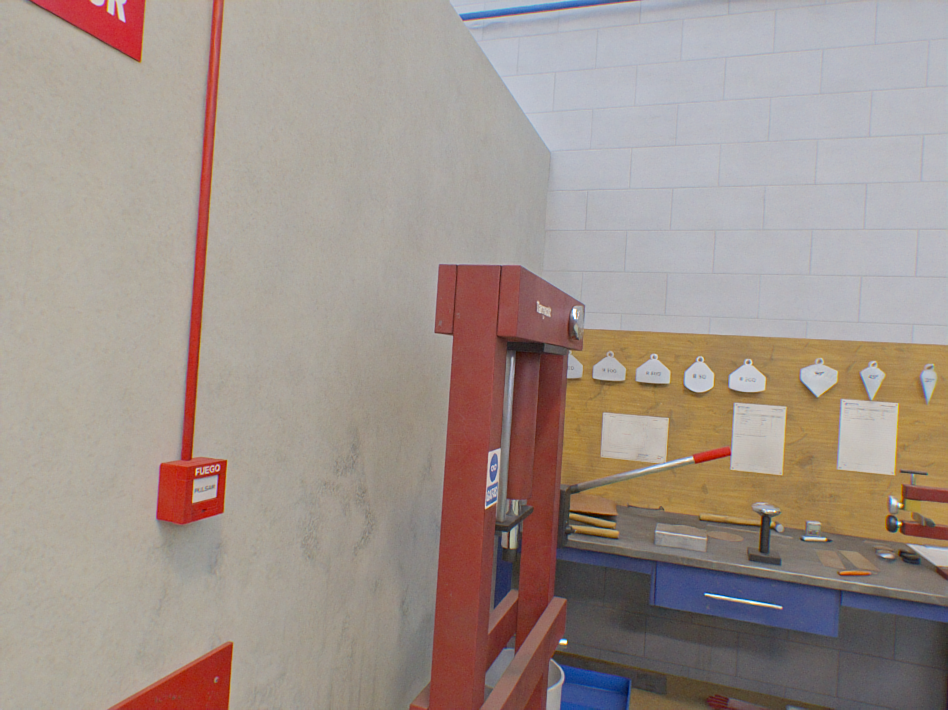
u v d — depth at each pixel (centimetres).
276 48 119.3
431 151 187.5
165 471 98.2
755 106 293.4
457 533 126.5
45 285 80.2
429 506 201.5
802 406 278.9
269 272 121.2
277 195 122.1
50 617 83.4
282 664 132.3
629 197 310.3
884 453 268.2
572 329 170.7
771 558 221.7
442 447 209.0
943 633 263.8
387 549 175.2
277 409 125.9
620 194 311.8
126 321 91.7
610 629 306.7
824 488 275.1
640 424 300.5
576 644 311.6
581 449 309.1
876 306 275.3
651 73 308.9
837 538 265.0
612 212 312.7
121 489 92.6
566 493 196.5
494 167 242.5
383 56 157.5
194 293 102.0
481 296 126.5
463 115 209.7
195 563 107.3
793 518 278.6
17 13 75.1
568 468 310.8
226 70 107.5
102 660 91.2
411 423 185.3
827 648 277.1
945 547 256.4
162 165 96.2
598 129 316.2
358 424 156.3
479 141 225.4
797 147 287.2
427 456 197.7
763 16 293.5
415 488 190.6
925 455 263.7
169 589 102.3
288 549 132.0
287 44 122.3
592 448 307.4
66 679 86.0
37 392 80.0
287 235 125.7
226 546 114.3
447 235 202.7
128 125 90.2
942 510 261.2
